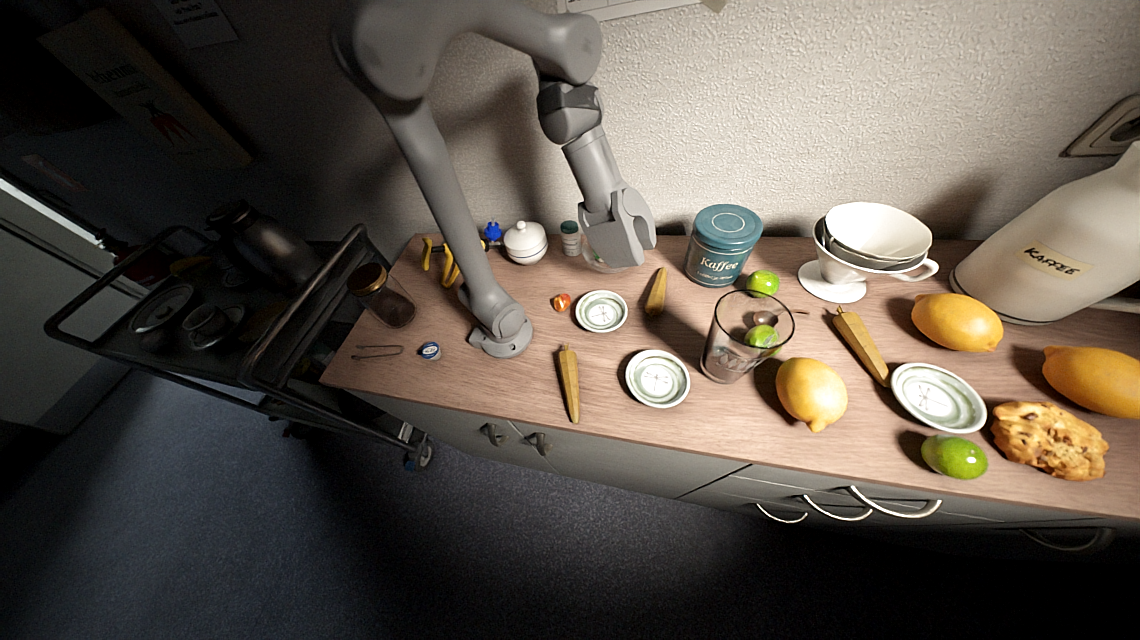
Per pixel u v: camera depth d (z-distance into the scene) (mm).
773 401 446
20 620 1183
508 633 953
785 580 918
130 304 2010
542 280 672
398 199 803
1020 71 379
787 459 401
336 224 945
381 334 658
